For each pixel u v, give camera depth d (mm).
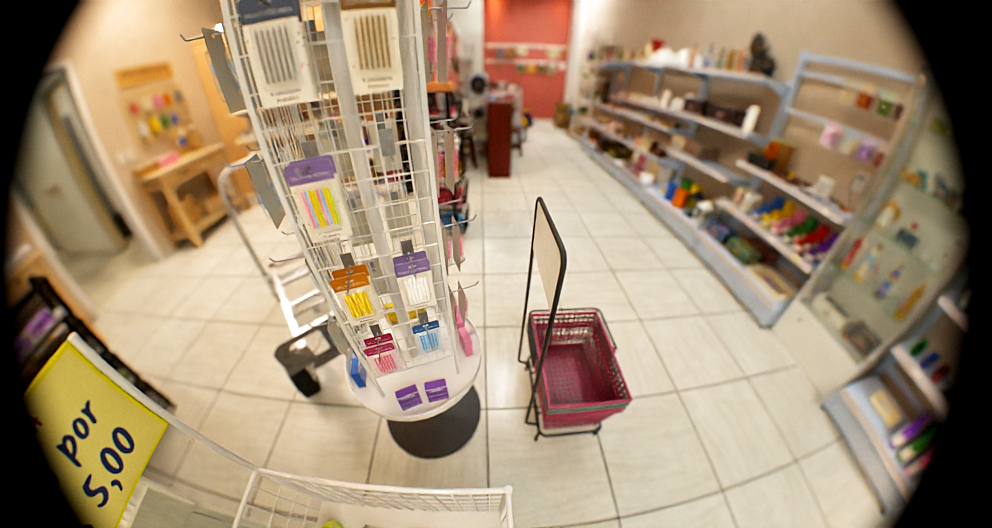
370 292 496
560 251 542
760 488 809
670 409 1167
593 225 2592
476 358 911
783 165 1490
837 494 671
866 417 737
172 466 824
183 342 1398
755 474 861
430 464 1016
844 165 1126
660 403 1197
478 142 4646
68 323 646
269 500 826
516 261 2129
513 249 2260
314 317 1647
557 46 6110
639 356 1423
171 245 2276
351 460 1005
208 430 1003
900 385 737
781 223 1500
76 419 134
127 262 2112
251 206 3089
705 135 2393
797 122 1413
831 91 1106
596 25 4520
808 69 1224
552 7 5544
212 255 2208
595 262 2118
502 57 6207
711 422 1088
